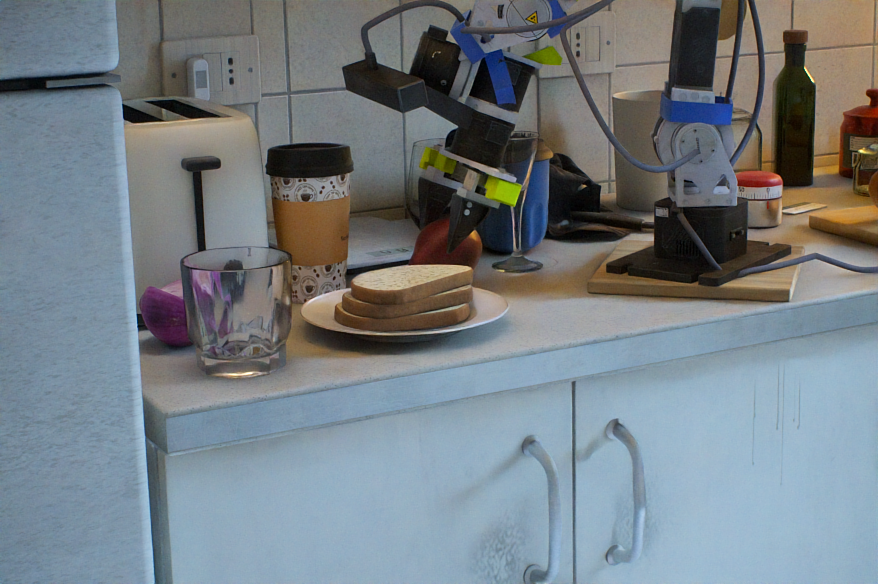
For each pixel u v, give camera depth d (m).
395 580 1.498
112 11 1.223
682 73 1.675
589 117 2.196
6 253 1.220
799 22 2.333
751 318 1.612
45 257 1.234
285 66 1.975
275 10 1.954
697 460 1.640
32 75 1.207
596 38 2.166
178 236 1.574
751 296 1.645
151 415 1.371
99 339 1.267
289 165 1.629
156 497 1.393
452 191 1.756
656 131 1.714
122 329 1.274
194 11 1.907
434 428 1.485
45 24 1.200
